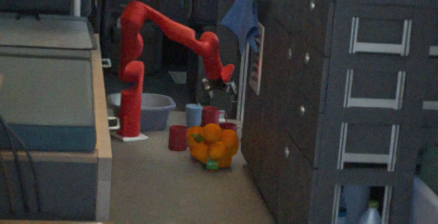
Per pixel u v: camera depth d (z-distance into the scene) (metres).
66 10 5.321
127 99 4.753
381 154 3.272
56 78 3.506
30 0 5.272
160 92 5.743
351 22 3.133
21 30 4.261
